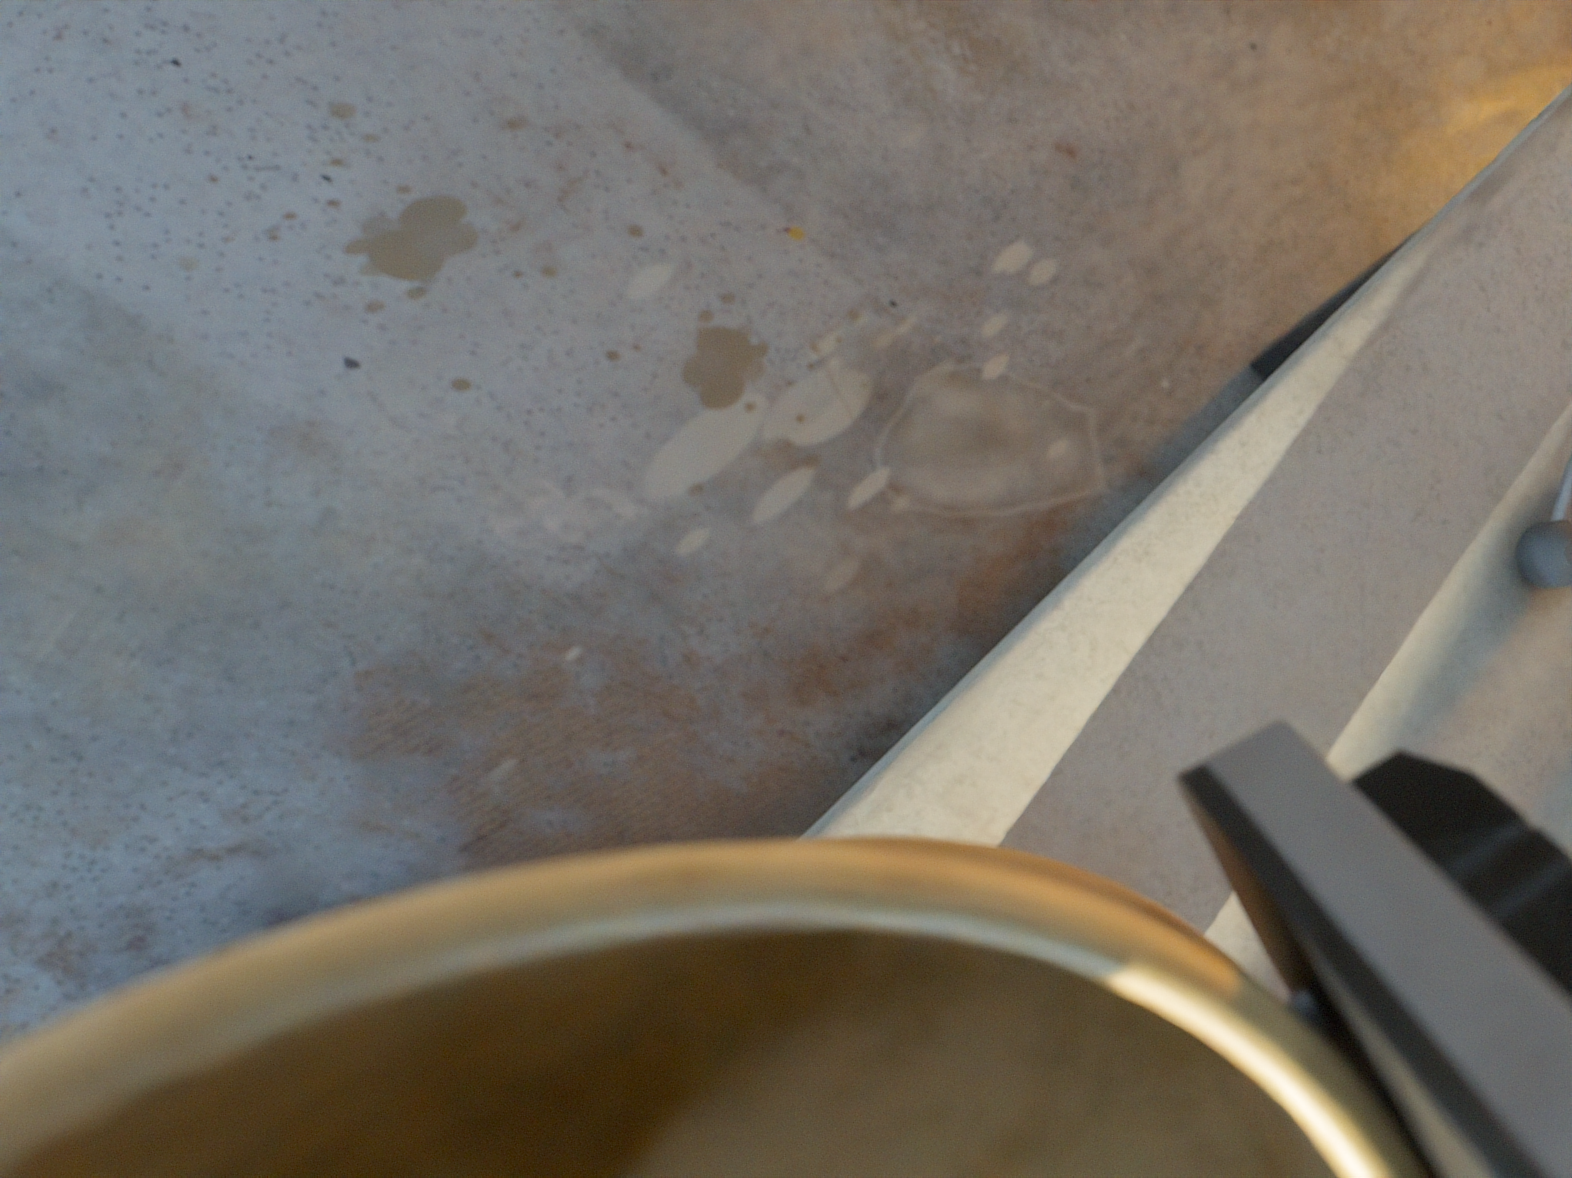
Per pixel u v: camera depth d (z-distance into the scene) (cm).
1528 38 127.3
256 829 82.0
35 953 77.5
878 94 96.6
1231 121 111.5
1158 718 30.3
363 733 84.1
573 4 86.7
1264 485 31.2
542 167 86.4
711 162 91.3
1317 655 32.5
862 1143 7.3
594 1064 6.7
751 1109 7.1
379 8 81.8
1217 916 31.6
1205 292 111.6
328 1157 5.6
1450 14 122.3
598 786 90.9
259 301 80.0
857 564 98.5
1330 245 117.7
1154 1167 8.0
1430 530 33.9
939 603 102.0
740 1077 7.0
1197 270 111.0
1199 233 110.8
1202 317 111.7
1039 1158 7.7
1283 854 5.3
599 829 91.2
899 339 98.7
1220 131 111.0
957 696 27.9
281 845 82.6
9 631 75.7
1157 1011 7.9
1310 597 32.2
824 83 94.6
